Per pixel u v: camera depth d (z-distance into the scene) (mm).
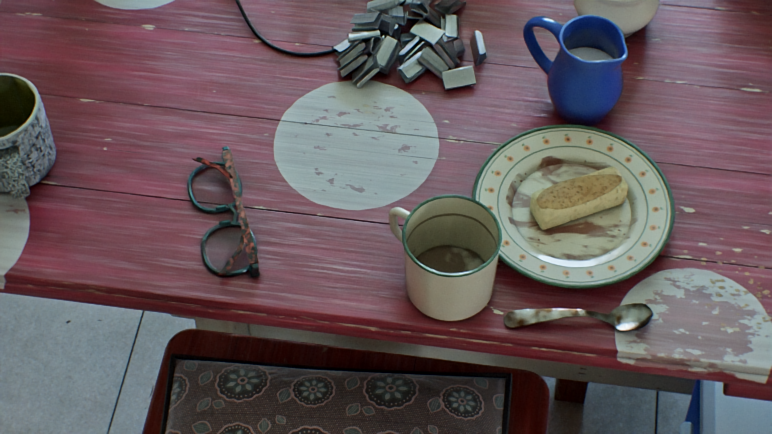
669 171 1390
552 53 1481
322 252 1336
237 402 1497
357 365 1597
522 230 1341
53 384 2096
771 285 1312
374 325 1299
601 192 1328
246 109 1439
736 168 1392
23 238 1348
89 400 2080
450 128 1423
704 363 1269
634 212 1347
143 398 2082
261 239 1346
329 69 1470
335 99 1446
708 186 1379
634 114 1432
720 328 1286
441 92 1451
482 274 1239
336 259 1332
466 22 1508
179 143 1414
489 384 1539
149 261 1332
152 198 1374
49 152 1377
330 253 1336
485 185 1358
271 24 1507
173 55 1482
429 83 1458
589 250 1327
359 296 1308
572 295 1307
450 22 1496
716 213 1360
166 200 1373
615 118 1430
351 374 1533
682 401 2074
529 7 1520
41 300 2182
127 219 1360
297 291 1311
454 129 1422
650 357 1274
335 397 1503
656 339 1279
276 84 1458
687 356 1269
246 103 1443
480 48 1461
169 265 1329
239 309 1311
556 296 1307
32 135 1335
